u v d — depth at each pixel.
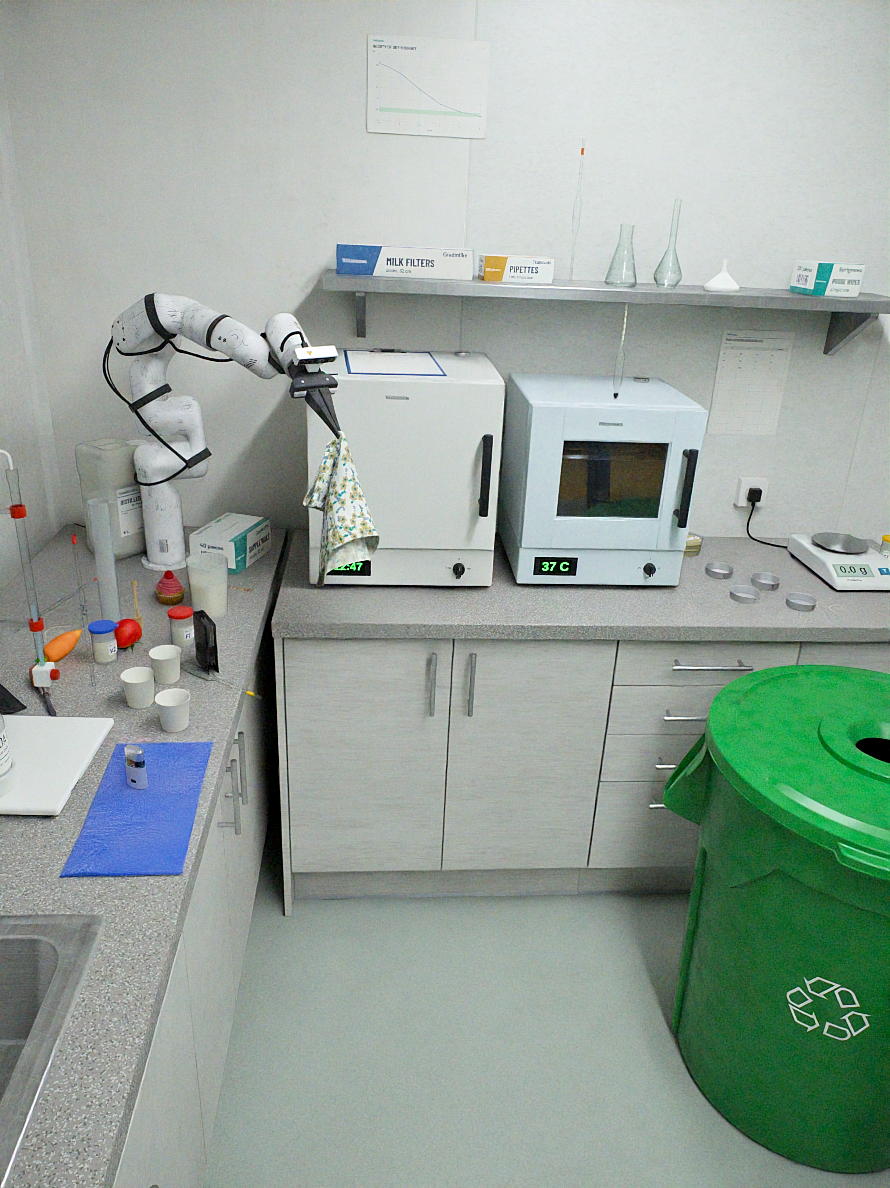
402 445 2.025
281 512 2.589
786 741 1.741
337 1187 1.752
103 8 2.058
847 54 2.212
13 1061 1.159
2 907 1.177
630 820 2.355
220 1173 1.766
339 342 2.404
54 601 2.040
